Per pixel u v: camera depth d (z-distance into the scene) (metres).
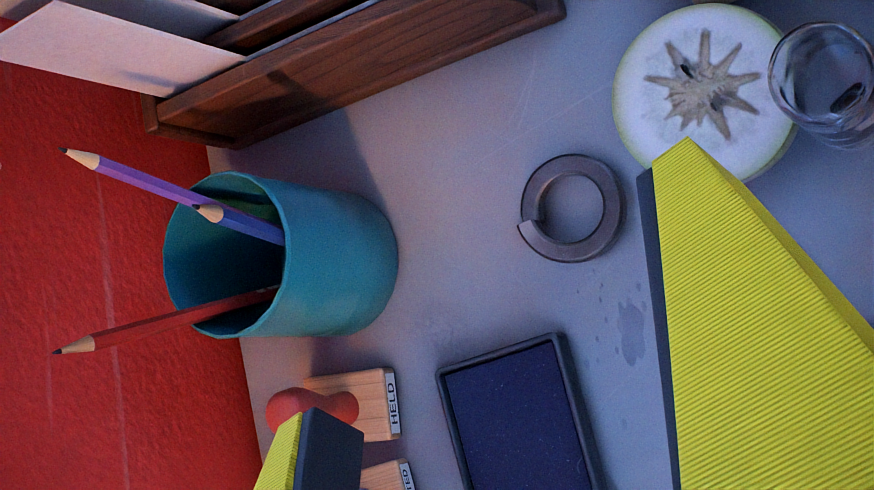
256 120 0.601
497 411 0.536
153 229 0.606
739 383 0.063
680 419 0.065
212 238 0.563
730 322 0.067
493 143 0.557
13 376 0.496
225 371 0.625
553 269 0.537
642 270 0.515
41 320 0.520
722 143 0.455
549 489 0.520
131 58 0.518
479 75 0.564
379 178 0.589
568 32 0.541
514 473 0.529
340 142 0.603
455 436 0.544
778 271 0.066
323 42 0.520
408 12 0.501
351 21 0.513
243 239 0.583
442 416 0.562
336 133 0.605
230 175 0.522
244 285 0.582
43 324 0.521
